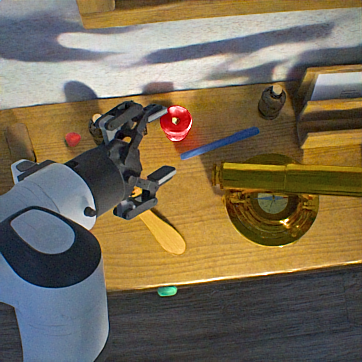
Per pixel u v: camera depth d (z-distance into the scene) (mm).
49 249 567
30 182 665
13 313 1750
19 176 681
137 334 1744
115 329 1746
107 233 1005
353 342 1747
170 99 1057
